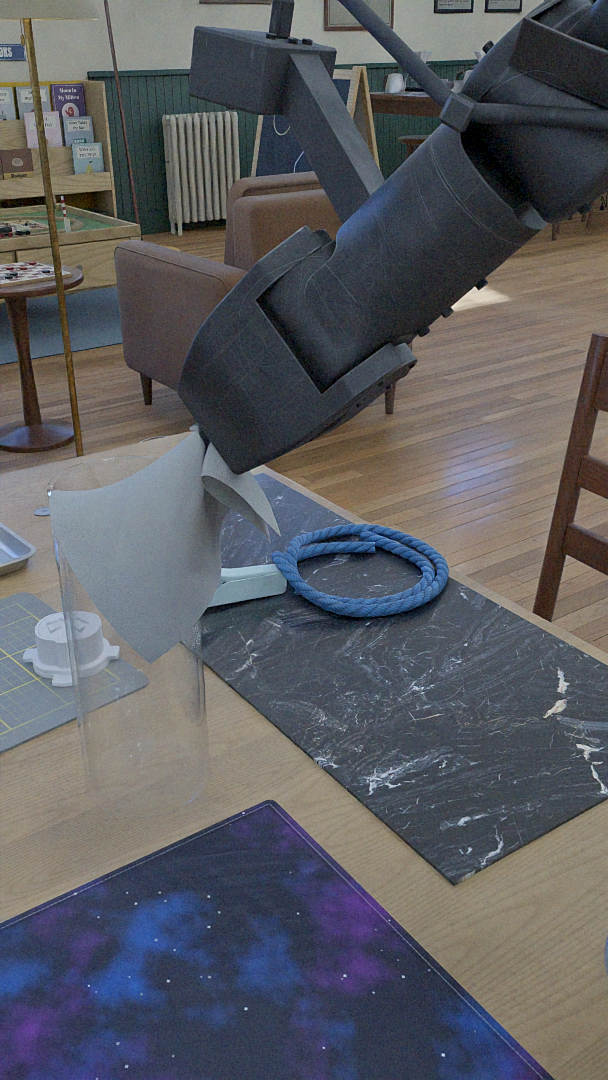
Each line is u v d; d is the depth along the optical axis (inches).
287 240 19.83
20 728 31.87
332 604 37.48
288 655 35.38
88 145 262.78
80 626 34.47
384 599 37.93
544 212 17.48
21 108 257.92
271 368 20.60
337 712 32.34
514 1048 21.72
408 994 22.93
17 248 178.44
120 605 24.00
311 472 129.48
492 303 210.49
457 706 32.56
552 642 35.94
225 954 23.98
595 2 15.62
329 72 21.54
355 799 28.82
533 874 26.19
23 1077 21.29
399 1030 22.12
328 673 34.34
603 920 24.83
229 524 45.09
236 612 38.11
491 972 23.49
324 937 24.39
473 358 174.64
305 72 20.32
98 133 266.12
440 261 18.35
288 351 20.25
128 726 32.04
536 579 103.09
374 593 39.28
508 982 23.25
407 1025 22.23
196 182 288.42
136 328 145.15
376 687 33.56
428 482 126.06
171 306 135.10
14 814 28.49
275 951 24.04
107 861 26.80
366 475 128.33
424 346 181.99
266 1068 21.36
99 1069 21.41
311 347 20.12
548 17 16.12
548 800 28.52
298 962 23.75
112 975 23.51
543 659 34.96
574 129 16.31
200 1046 21.84
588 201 17.24
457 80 253.52
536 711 32.27
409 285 18.78
